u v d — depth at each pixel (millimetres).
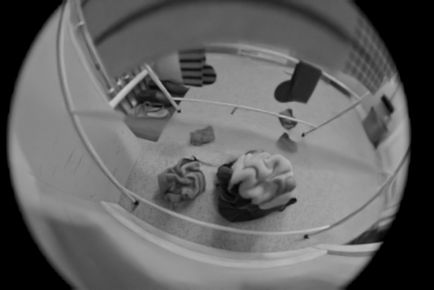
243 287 76
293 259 136
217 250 234
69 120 136
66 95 81
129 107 616
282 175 244
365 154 319
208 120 527
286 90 220
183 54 202
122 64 97
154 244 189
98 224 130
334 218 214
